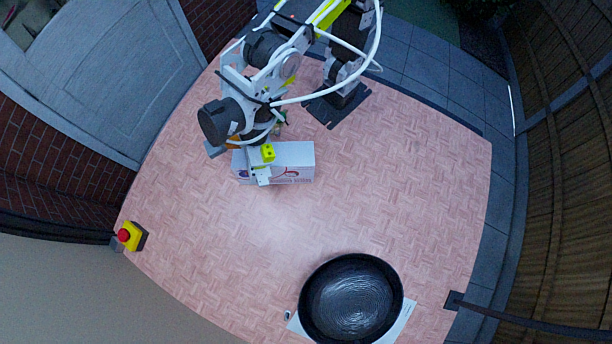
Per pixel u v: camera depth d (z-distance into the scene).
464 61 1.662
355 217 0.542
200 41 1.397
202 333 0.385
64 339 0.112
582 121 0.561
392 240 0.519
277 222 0.542
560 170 0.751
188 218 0.545
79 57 0.605
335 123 0.614
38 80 0.428
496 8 1.401
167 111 1.436
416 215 0.537
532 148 1.141
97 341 0.165
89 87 0.749
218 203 0.558
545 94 0.981
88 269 0.313
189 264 0.506
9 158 0.361
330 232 0.531
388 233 0.526
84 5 0.475
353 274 0.411
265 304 0.476
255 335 0.447
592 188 0.426
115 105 0.975
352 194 0.560
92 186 0.971
